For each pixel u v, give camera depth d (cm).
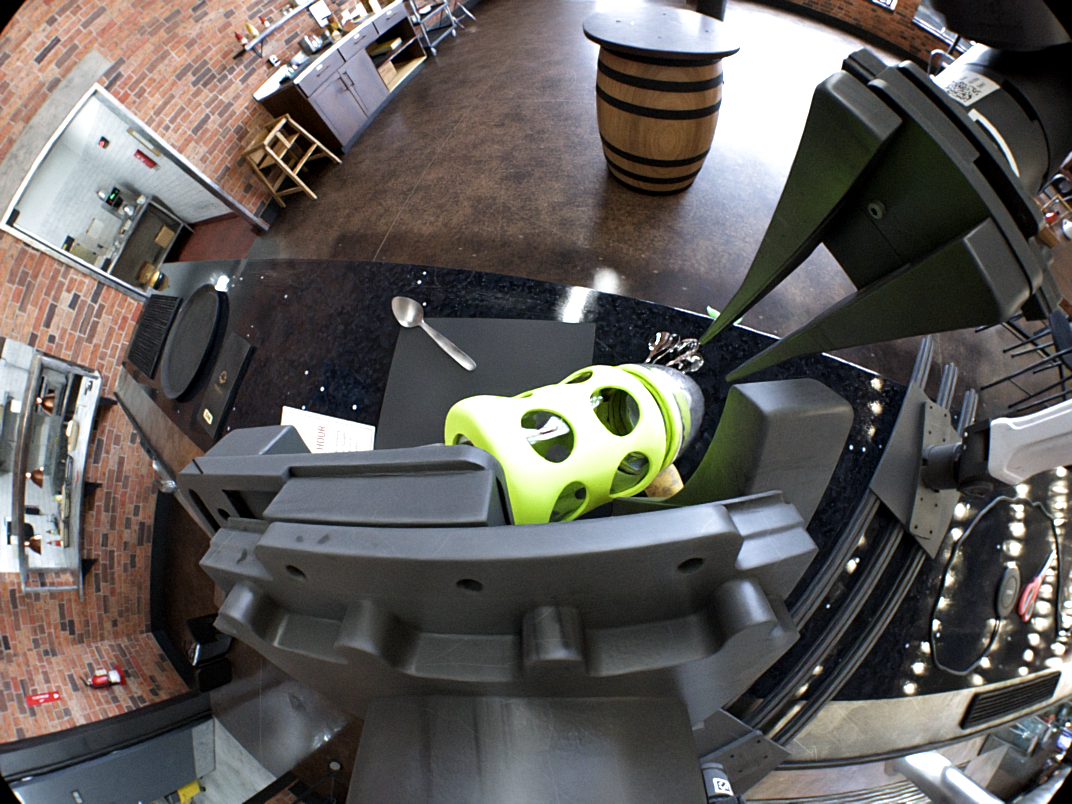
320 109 192.0
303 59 176.2
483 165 201.4
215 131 151.7
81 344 108.4
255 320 61.9
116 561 140.2
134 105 79.3
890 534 30.2
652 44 83.4
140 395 74.9
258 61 147.2
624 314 45.9
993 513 25.2
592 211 176.0
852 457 35.3
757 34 208.5
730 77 191.1
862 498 33.6
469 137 213.3
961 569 25.5
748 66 193.1
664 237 164.5
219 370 60.1
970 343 111.5
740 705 31.7
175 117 114.3
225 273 71.1
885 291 6.1
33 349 131.5
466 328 49.6
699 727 5.9
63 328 91.9
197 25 80.5
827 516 34.6
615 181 178.7
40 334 74.8
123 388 81.5
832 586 32.1
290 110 186.1
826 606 31.6
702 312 151.9
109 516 138.6
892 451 31.7
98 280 110.6
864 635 28.1
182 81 101.7
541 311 48.3
